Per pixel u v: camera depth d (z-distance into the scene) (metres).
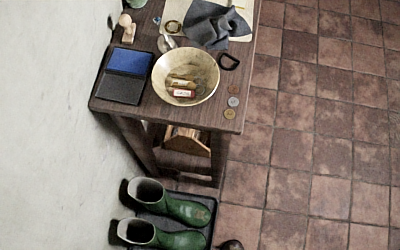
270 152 1.575
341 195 1.483
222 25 0.840
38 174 0.614
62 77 0.649
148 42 0.857
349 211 1.456
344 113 1.647
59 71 0.633
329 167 1.537
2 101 0.477
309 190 1.499
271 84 1.715
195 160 1.353
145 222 1.189
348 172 1.525
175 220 1.447
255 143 1.590
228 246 1.361
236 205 1.478
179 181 1.522
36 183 0.610
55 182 0.687
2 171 0.501
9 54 0.474
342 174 1.522
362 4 1.937
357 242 1.396
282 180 1.517
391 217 1.434
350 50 1.799
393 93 1.690
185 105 0.739
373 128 1.611
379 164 1.537
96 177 0.925
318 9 1.921
